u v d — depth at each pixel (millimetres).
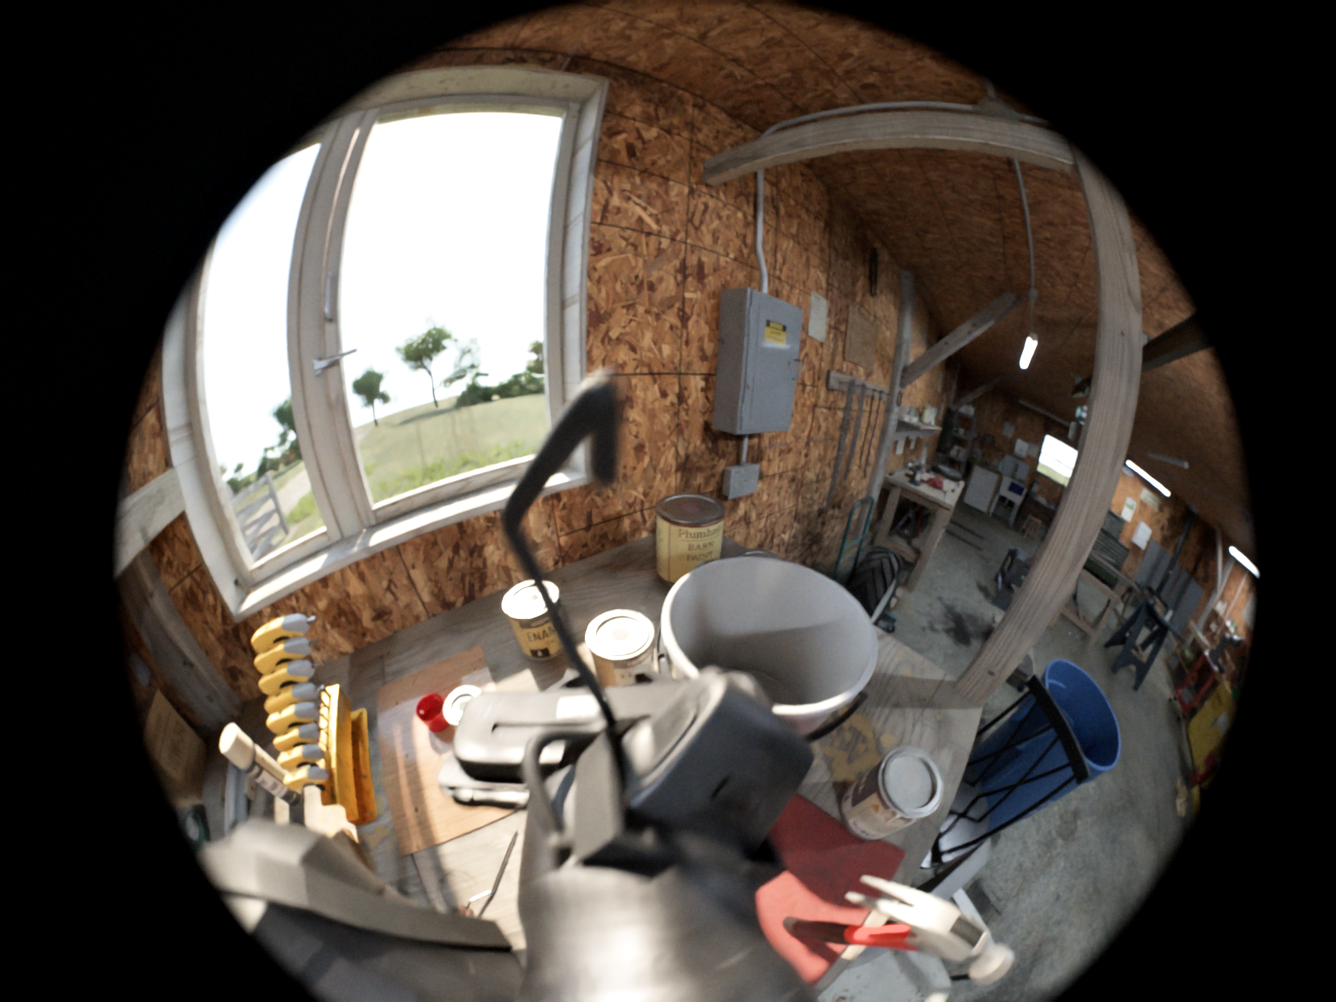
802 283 914
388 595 566
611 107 218
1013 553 2224
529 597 585
